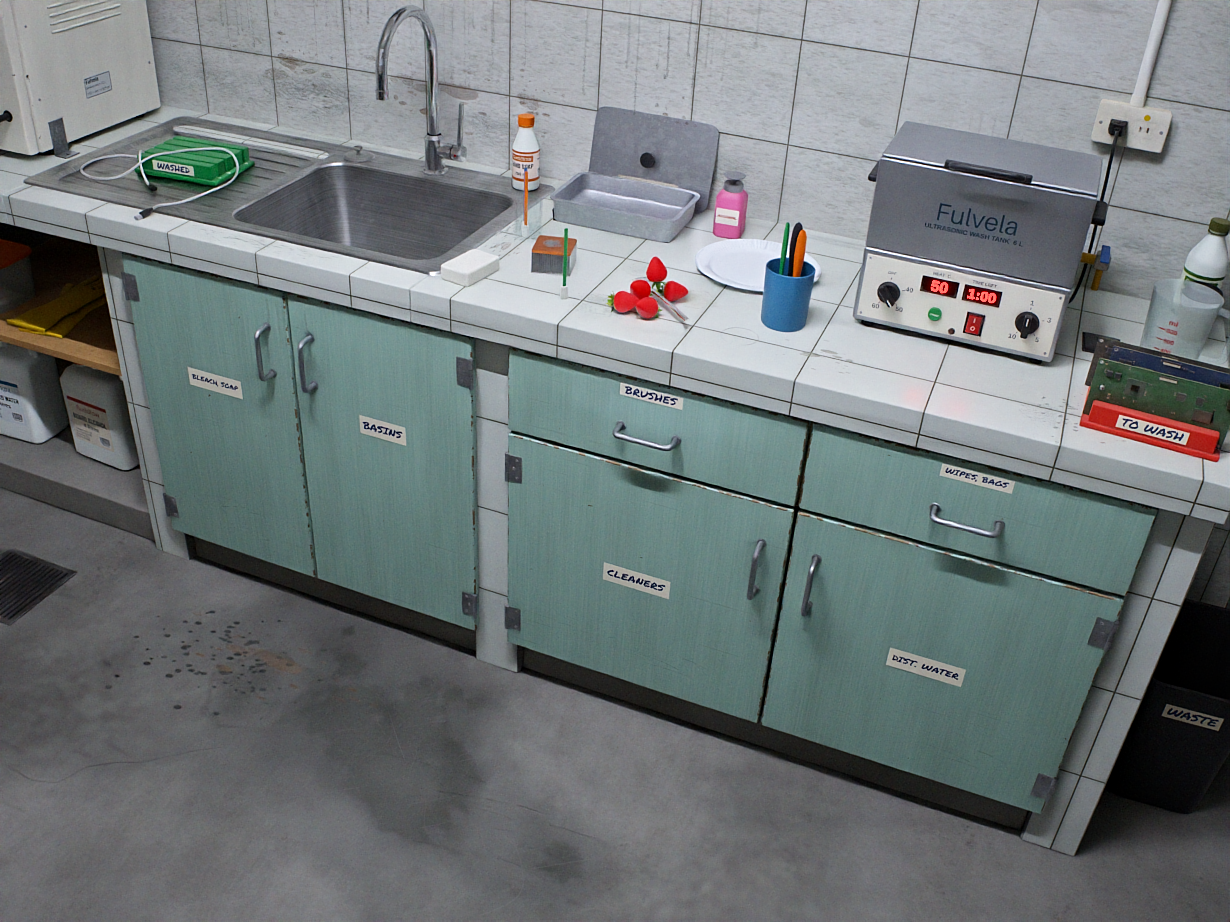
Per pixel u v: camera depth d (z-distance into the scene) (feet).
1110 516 5.615
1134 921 6.499
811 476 6.165
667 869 6.670
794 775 7.310
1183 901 6.623
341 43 8.249
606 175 7.766
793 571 6.521
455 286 6.596
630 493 6.692
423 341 6.724
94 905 6.241
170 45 8.829
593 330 6.230
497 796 7.050
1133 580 5.815
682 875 6.640
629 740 7.489
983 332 6.169
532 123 7.671
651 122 7.641
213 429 7.800
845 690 6.805
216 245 6.937
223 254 6.951
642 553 6.881
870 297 6.319
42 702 7.462
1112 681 6.156
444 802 6.989
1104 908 6.567
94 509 9.014
